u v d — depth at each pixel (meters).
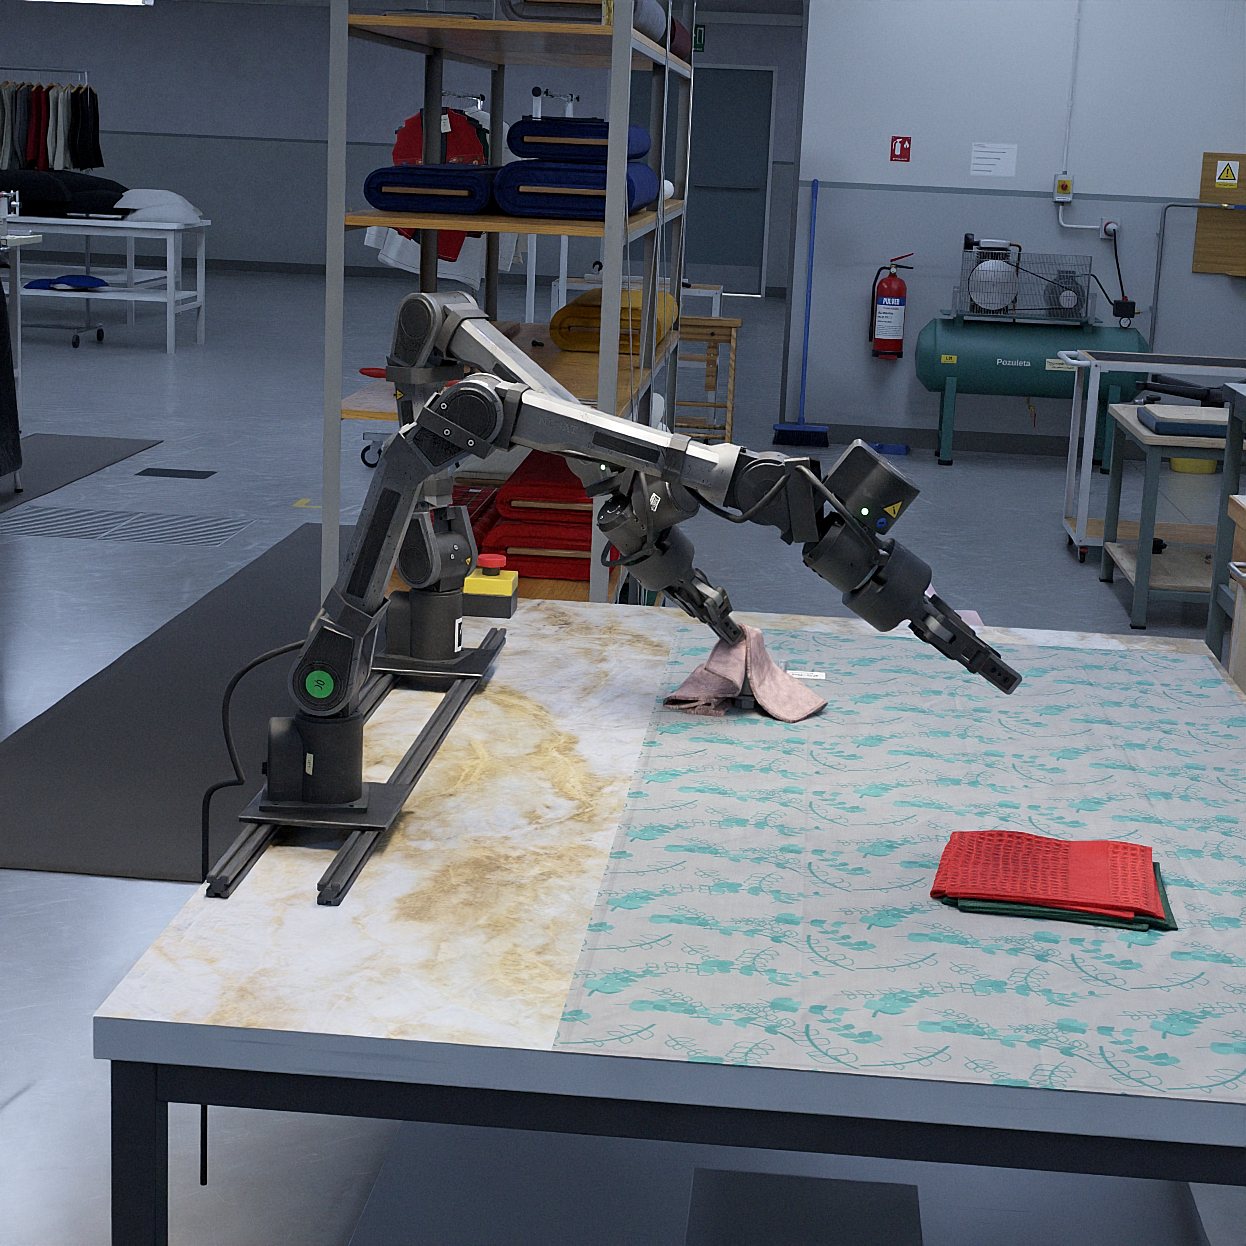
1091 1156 1.631
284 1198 3.112
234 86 21.573
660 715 2.598
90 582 7.120
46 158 14.052
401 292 20.037
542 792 2.278
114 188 14.079
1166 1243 2.610
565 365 5.508
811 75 10.848
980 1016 1.738
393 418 4.468
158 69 21.598
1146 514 7.050
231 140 21.682
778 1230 2.291
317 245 21.825
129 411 11.235
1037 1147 1.633
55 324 15.604
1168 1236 2.627
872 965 1.836
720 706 2.620
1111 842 2.106
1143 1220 2.664
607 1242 2.553
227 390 12.280
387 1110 1.671
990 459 10.901
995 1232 2.618
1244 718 2.707
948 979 1.812
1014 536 8.746
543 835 2.139
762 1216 2.320
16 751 5.194
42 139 14.005
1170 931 1.949
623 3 4.264
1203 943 1.922
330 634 2.053
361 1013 1.691
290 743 2.093
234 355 14.101
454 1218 2.593
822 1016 1.724
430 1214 2.600
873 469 1.992
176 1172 3.174
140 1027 1.663
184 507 8.557
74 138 14.000
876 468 1.991
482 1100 1.662
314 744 2.088
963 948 1.884
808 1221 2.313
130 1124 1.691
